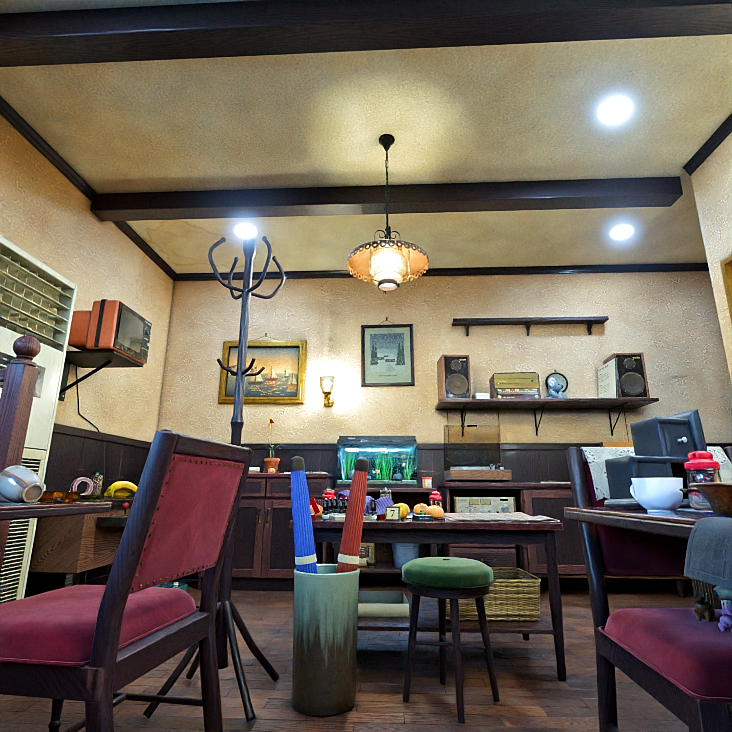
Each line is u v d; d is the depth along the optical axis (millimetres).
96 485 2697
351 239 3817
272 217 3515
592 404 3733
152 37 1974
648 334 4077
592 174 3021
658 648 945
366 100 2457
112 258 3470
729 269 2574
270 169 2989
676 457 1145
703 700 793
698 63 2235
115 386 3492
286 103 2479
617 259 4123
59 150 2831
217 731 1273
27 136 2650
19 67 2275
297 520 1685
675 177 3034
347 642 1556
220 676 1799
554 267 4245
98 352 2755
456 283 4293
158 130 2669
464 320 4089
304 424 4041
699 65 2246
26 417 1717
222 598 1658
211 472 1245
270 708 1538
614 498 1149
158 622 1192
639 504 1056
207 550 1307
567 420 3929
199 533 1240
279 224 3607
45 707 1536
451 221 3555
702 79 2322
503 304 4217
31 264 2268
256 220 3555
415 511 2380
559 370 4039
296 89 2392
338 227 3644
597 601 1232
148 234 3757
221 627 1635
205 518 1258
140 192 3226
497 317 4190
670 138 2710
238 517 3454
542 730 1404
